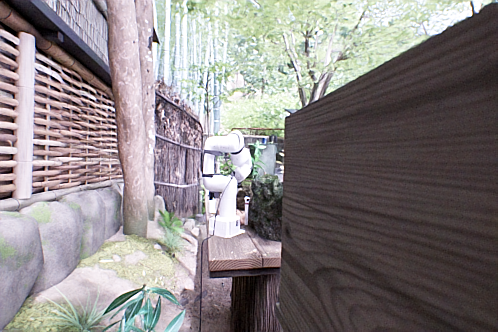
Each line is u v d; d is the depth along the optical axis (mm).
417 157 201
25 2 1071
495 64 149
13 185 1167
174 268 1929
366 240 261
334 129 333
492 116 150
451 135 174
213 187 1235
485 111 153
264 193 1146
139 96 1801
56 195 1454
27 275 1019
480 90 156
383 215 238
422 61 199
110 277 1485
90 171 1941
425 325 191
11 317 951
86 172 1886
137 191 1997
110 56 1640
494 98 149
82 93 1821
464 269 163
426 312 190
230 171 2726
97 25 2063
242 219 1434
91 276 1396
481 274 154
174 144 4211
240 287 1386
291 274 476
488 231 150
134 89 1751
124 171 1936
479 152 156
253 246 1051
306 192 418
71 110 1684
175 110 4184
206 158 1251
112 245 1784
